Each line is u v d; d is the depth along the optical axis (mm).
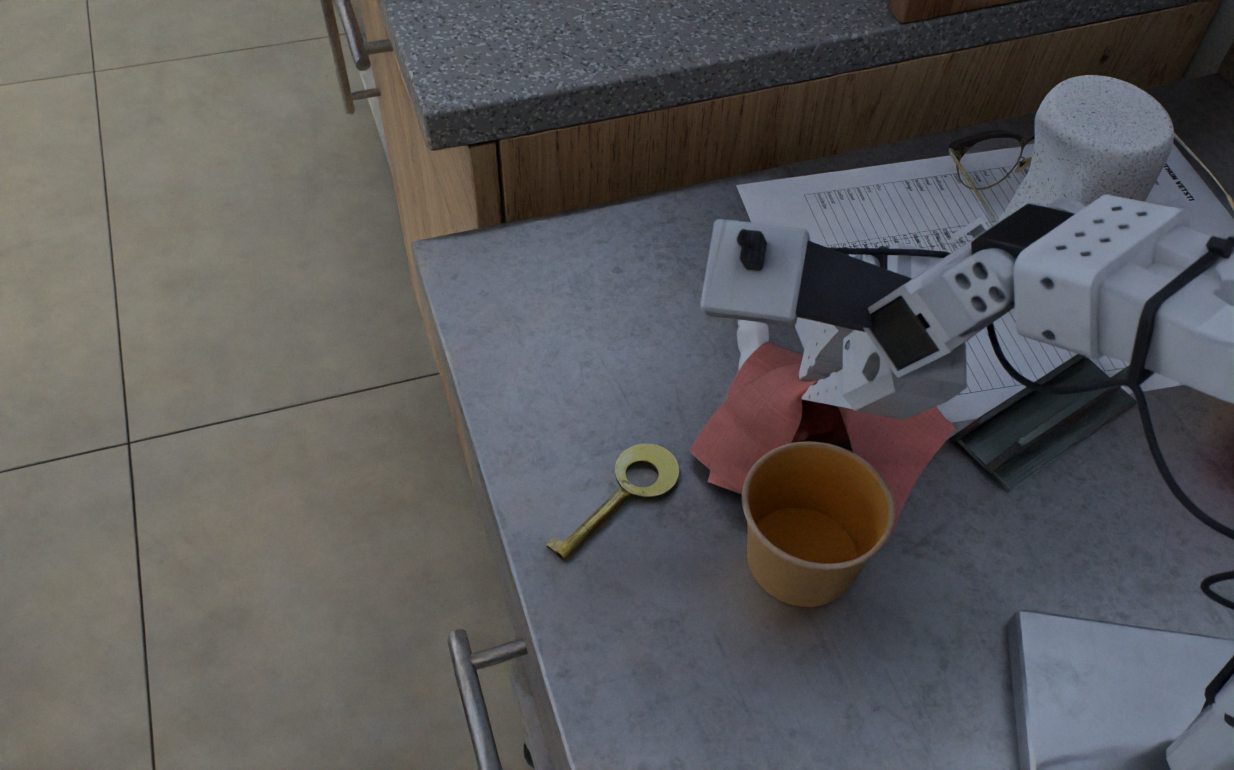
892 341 442
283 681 1359
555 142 727
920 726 514
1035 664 516
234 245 1805
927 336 424
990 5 756
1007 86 821
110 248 1796
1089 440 615
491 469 594
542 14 744
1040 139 637
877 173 746
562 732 508
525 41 726
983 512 585
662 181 783
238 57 2101
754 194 731
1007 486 591
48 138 1948
